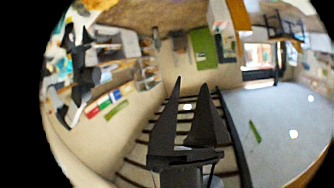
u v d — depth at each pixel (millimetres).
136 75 2602
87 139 740
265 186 493
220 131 84
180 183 58
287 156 711
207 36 3011
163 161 55
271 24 1902
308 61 1637
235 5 971
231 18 1144
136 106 2448
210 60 3404
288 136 1064
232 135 1710
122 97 1947
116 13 759
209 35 2983
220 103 3254
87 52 630
